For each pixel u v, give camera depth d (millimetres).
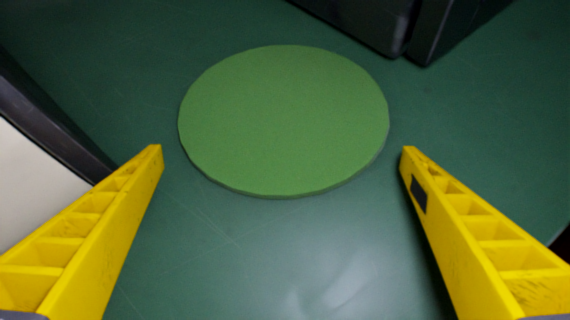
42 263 108
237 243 189
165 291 182
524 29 228
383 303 174
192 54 234
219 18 245
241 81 217
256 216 194
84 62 239
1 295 94
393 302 174
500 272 93
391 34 186
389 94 215
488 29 229
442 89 215
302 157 197
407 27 180
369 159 195
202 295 180
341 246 185
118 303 181
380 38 194
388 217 189
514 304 82
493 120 205
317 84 213
